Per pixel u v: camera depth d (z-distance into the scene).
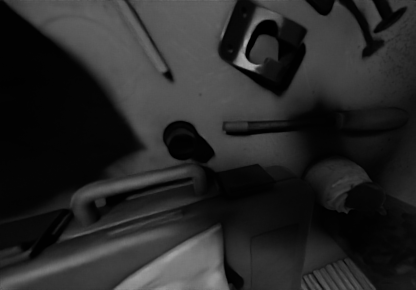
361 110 0.217
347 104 0.230
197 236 0.157
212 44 0.157
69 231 0.156
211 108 0.179
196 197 0.180
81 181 0.171
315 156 0.252
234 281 0.204
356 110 0.218
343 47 0.197
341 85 0.216
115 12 0.132
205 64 0.162
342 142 0.256
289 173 0.210
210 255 0.167
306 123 0.201
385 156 0.295
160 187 0.198
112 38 0.137
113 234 0.143
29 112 0.141
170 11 0.141
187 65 0.158
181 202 0.175
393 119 0.222
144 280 0.150
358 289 0.348
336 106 0.227
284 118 0.211
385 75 0.229
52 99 0.142
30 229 0.151
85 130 0.155
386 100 0.247
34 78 0.135
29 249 0.134
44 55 0.131
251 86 0.183
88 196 0.149
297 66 0.184
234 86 0.178
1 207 0.162
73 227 0.160
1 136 0.143
